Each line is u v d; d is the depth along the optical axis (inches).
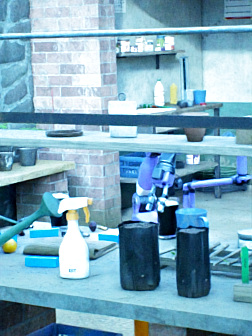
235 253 107.10
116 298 94.43
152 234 96.17
